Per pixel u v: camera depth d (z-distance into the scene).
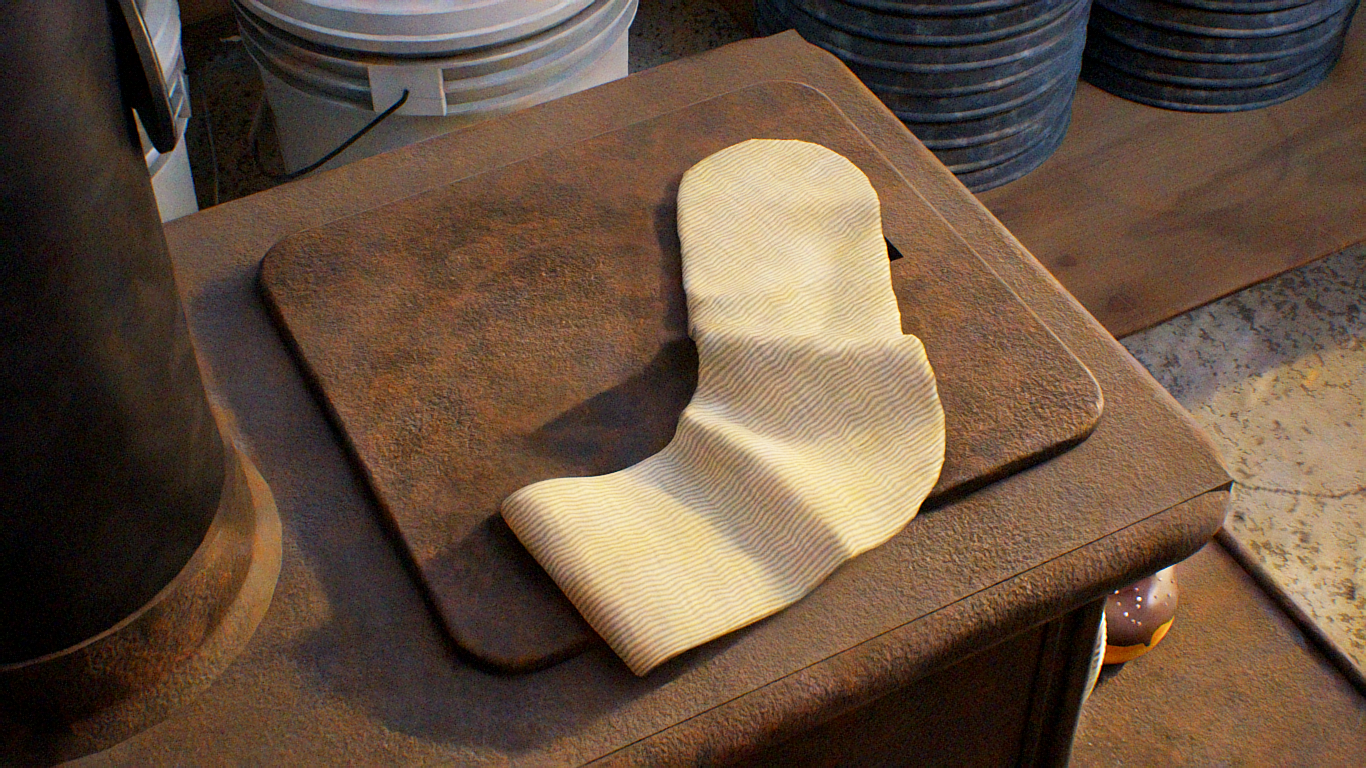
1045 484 0.769
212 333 0.836
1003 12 1.565
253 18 1.342
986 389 0.791
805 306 0.822
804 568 0.722
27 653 0.655
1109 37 1.774
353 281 0.843
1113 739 1.099
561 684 0.703
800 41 0.984
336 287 0.840
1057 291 0.850
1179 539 0.756
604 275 0.844
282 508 0.765
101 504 0.630
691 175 0.886
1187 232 1.661
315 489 0.772
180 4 1.891
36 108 0.527
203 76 1.854
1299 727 1.103
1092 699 1.119
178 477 0.664
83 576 0.644
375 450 0.771
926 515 0.758
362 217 0.873
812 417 0.771
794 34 0.989
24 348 0.568
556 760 0.680
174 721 0.693
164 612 0.679
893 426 0.769
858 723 0.799
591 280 0.841
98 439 0.613
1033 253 1.644
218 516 0.702
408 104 1.324
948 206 0.891
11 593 0.633
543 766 0.678
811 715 0.705
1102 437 0.787
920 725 0.826
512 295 0.835
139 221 0.600
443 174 0.912
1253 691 1.121
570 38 1.349
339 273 0.847
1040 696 0.854
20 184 0.534
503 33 1.292
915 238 0.858
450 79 1.322
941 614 0.724
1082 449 0.782
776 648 0.713
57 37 0.527
